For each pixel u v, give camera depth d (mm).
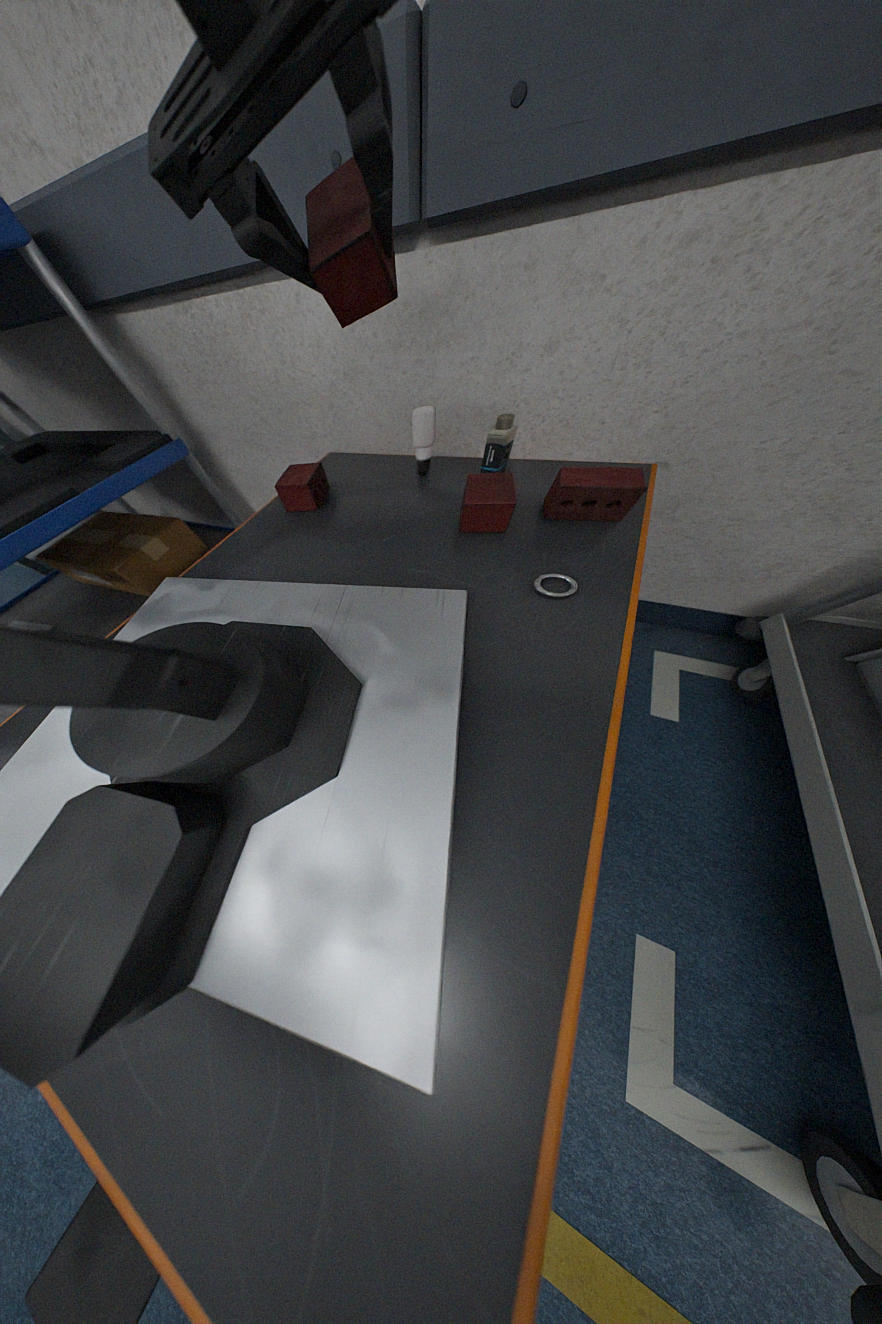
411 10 226
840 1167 314
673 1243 324
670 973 430
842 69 195
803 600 558
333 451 631
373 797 202
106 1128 149
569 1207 344
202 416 671
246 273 415
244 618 322
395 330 413
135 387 573
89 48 298
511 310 357
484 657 270
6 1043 125
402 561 362
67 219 416
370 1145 135
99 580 856
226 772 201
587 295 327
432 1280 116
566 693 240
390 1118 138
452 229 319
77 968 136
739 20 193
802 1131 349
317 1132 139
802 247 262
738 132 222
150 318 516
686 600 655
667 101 221
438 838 183
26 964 140
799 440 370
